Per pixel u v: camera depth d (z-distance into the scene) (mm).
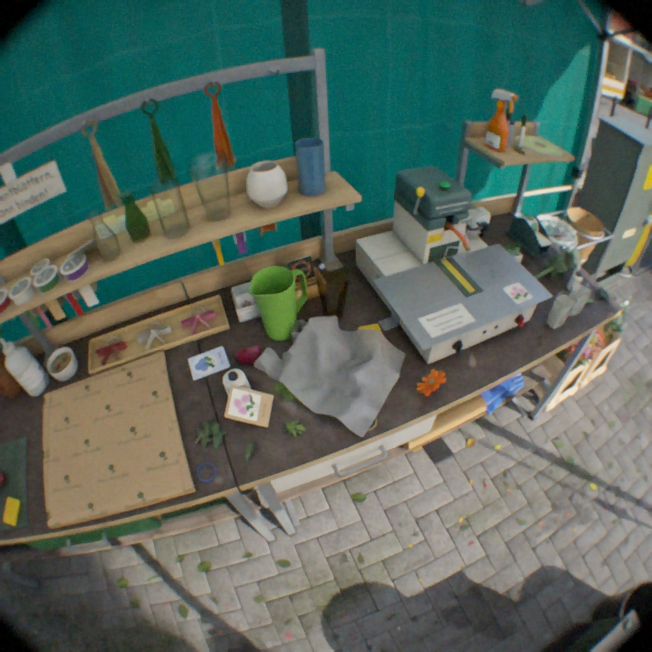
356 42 1069
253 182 933
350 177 1499
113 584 1371
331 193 1045
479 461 1769
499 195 1849
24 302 827
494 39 1167
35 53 671
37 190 785
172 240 940
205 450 941
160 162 863
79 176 1045
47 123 858
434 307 1062
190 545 1545
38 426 976
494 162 1127
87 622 1200
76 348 1189
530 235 1375
